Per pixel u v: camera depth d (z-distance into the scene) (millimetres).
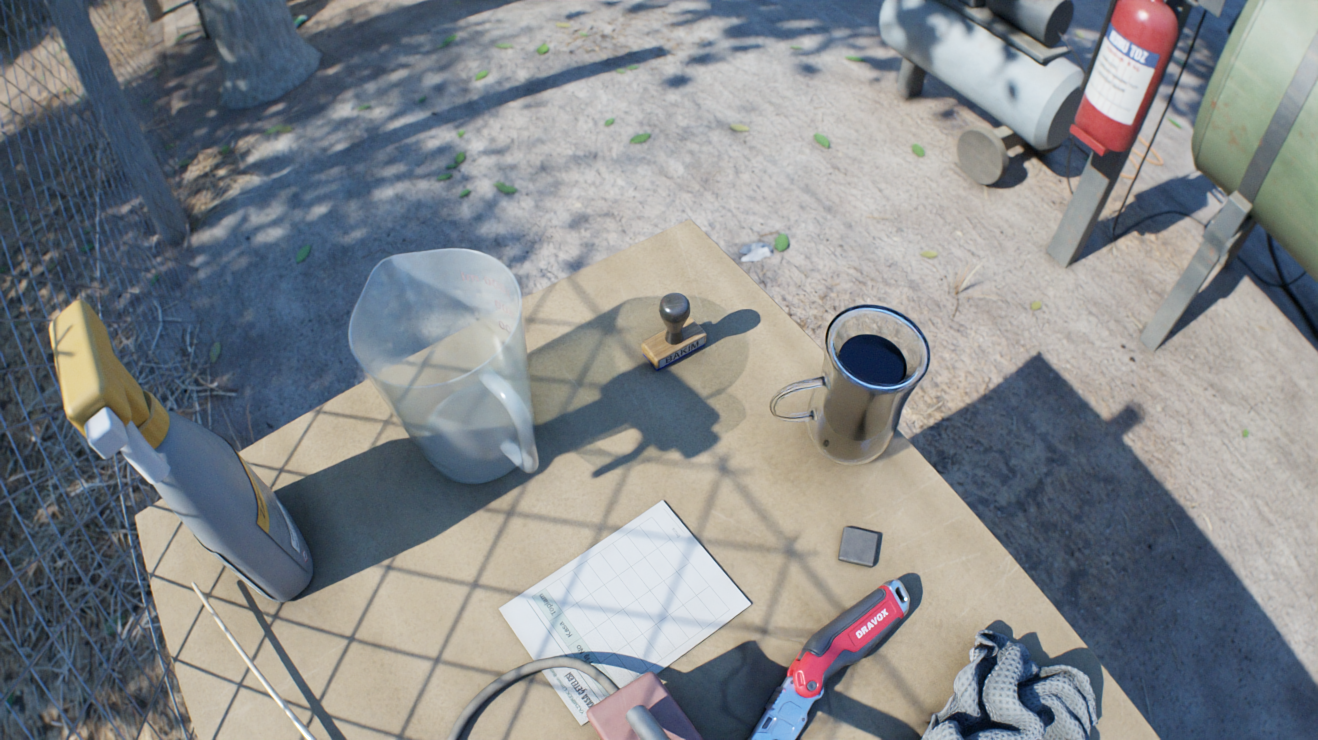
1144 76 1229
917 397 1646
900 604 496
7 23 3945
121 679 1232
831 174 2085
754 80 2371
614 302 676
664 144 2160
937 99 2351
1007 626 500
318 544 542
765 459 585
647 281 690
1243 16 1029
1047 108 1771
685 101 2292
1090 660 479
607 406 614
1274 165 1126
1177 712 1190
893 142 2186
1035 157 2184
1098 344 1737
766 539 547
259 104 2428
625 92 2327
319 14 2858
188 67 2709
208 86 2568
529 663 484
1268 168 1144
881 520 554
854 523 553
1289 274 1939
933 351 1721
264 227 2007
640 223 1964
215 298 1851
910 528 549
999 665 453
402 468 582
